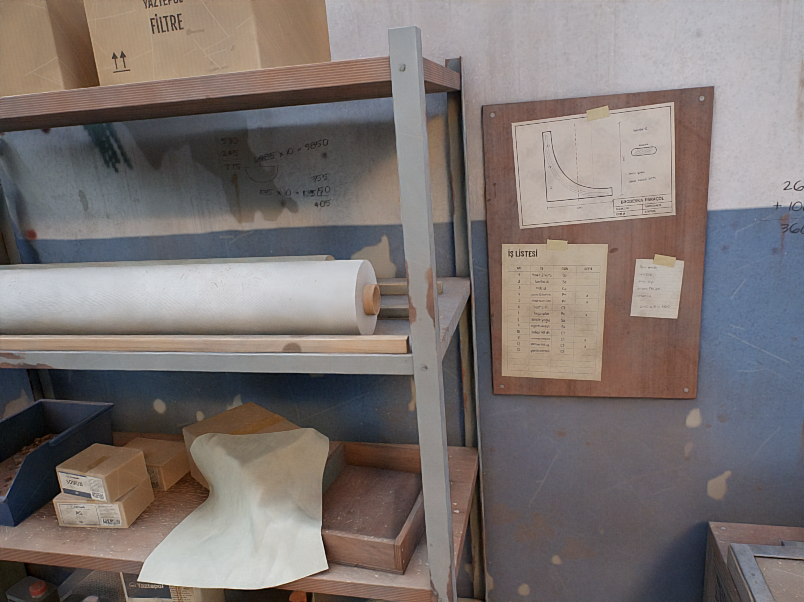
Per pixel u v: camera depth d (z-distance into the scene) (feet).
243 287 3.074
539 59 3.853
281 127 4.341
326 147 4.311
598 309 4.184
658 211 3.923
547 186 4.029
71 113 3.024
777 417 4.158
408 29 2.456
